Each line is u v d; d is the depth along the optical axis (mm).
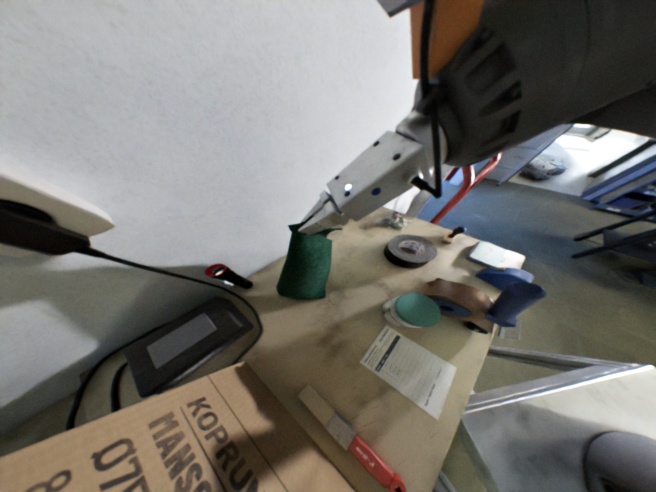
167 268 244
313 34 169
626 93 84
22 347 192
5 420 242
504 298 209
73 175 132
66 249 123
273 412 213
